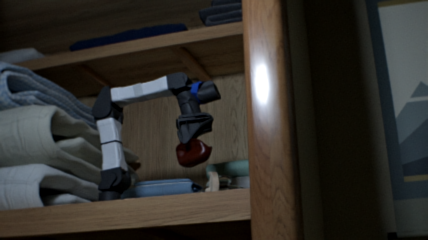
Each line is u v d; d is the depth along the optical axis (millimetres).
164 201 1438
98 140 2125
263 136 1316
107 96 1769
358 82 1900
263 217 1257
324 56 1965
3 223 1561
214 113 2445
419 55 1860
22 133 1790
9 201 1720
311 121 1824
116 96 1776
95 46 2271
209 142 2409
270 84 1351
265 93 1348
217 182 1553
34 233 1522
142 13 2490
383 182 1775
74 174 2020
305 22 2017
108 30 2626
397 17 1924
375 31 1932
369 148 1821
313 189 1688
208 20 2136
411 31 1894
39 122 1794
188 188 2015
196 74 2402
